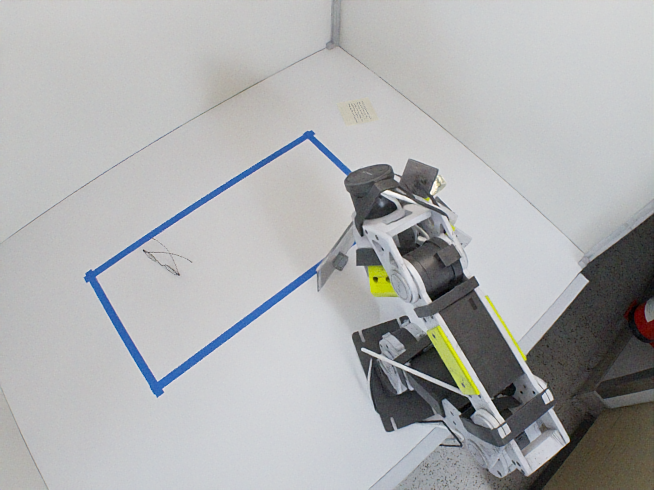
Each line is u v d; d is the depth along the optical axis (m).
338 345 0.825
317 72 1.168
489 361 0.410
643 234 1.955
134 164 1.017
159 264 0.896
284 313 0.853
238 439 0.743
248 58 1.053
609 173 0.743
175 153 1.032
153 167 1.013
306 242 0.925
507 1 0.698
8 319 0.830
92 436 0.733
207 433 0.746
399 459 0.730
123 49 0.795
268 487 0.706
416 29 0.933
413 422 0.751
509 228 0.948
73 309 0.846
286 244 0.922
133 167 1.013
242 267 0.896
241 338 0.828
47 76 0.718
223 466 0.720
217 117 1.087
